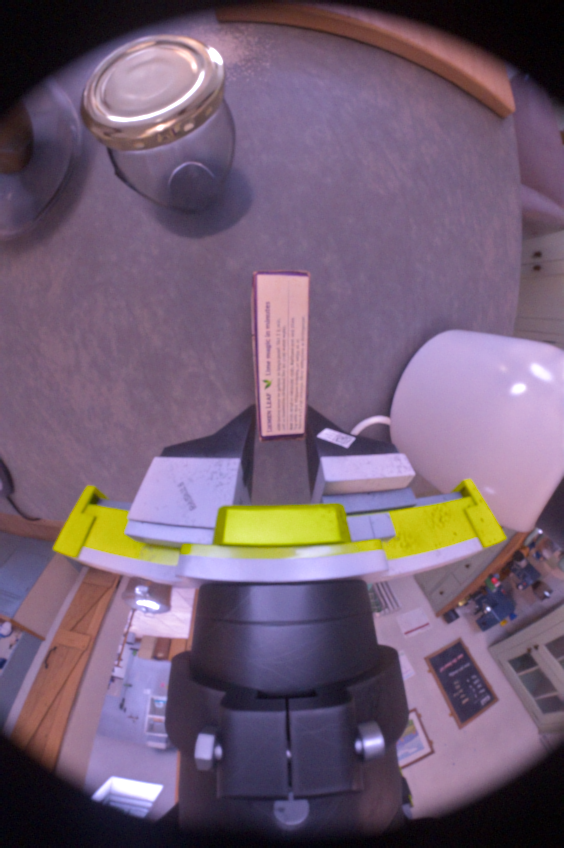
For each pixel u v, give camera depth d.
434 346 0.153
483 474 0.099
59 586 1.147
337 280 0.144
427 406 0.143
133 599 1.030
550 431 0.067
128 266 0.113
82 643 0.839
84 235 0.092
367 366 0.177
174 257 0.118
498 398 0.092
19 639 0.567
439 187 0.110
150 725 1.319
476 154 0.089
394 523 0.067
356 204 0.117
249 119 0.075
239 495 0.074
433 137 0.085
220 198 0.104
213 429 0.179
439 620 1.192
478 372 0.108
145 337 0.138
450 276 0.150
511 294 0.164
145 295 0.125
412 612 1.319
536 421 0.073
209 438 0.091
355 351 0.170
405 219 0.125
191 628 1.216
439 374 0.136
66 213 0.079
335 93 0.066
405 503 0.072
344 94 0.067
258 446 0.193
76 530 0.055
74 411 0.147
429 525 0.065
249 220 0.115
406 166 0.101
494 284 0.157
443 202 0.117
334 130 0.085
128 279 0.117
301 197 0.112
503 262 0.146
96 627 1.009
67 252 0.094
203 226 0.112
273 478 0.211
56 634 0.801
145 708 1.584
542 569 0.795
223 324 0.146
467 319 0.171
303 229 0.123
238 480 0.073
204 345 0.149
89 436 0.160
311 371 0.172
